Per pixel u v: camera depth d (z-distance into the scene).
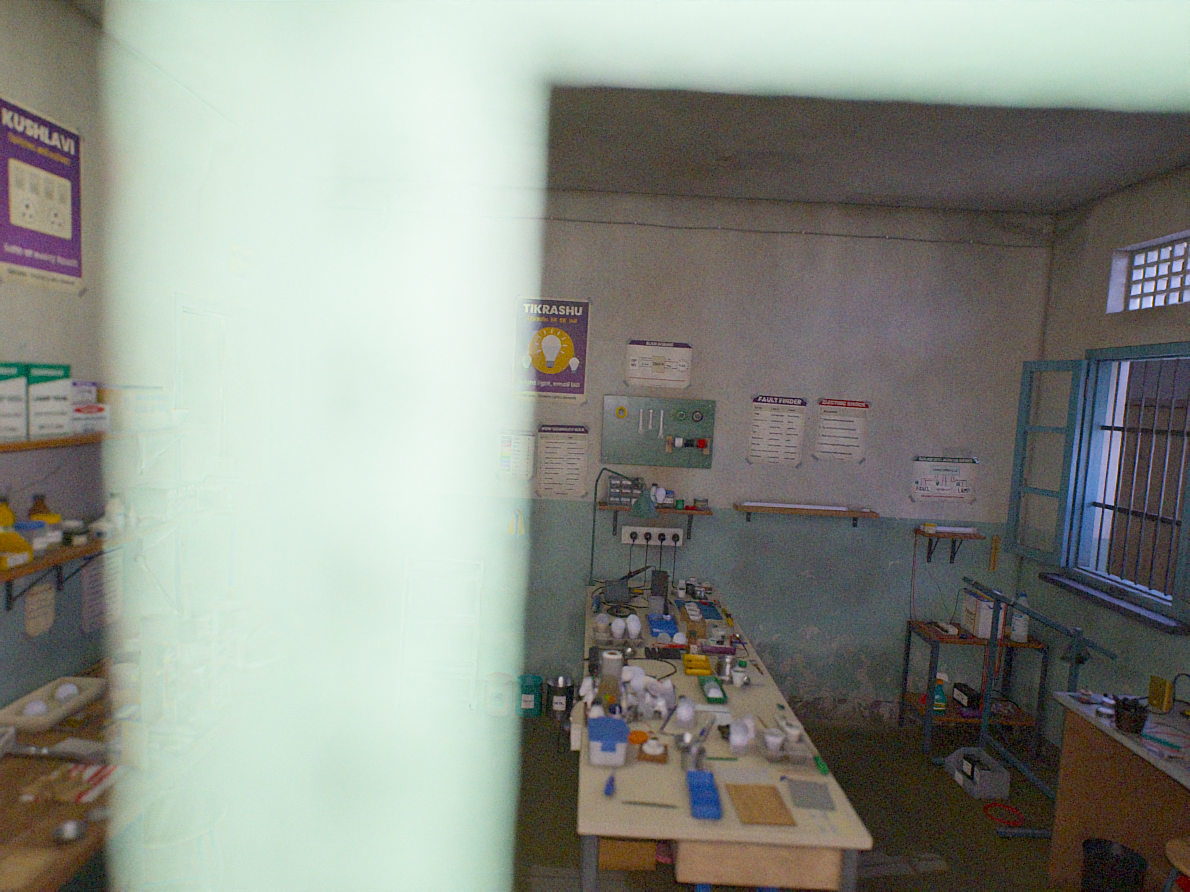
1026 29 0.138
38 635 2.264
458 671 0.153
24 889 1.425
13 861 1.494
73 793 1.734
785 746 2.222
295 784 0.155
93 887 1.639
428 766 0.154
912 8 0.138
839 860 1.894
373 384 4.173
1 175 2.035
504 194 4.077
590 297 4.121
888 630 4.271
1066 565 3.823
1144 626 3.270
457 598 0.151
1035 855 3.095
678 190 3.966
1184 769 2.288
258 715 0.140
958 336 4.123
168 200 2.823
